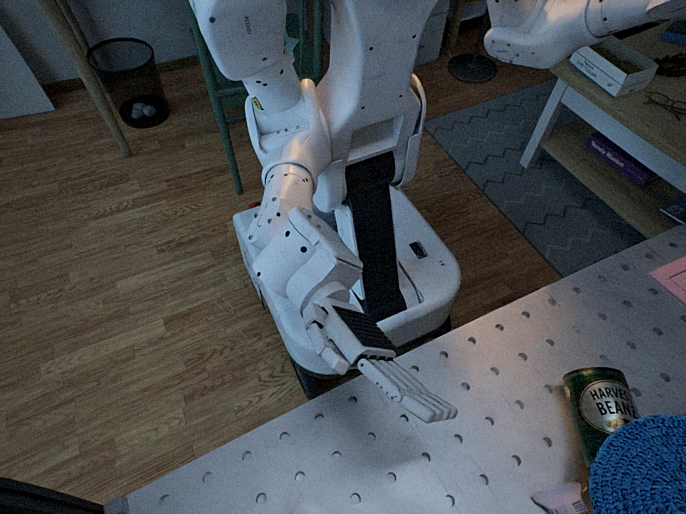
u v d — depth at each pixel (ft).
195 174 6.367
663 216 5.319
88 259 5.490
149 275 5.363
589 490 1.714
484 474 1.891
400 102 2.602
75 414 4.432
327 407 2.038
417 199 6.137
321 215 4.525
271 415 4.417
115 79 6.863
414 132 3.002
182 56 7.745
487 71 7.786
